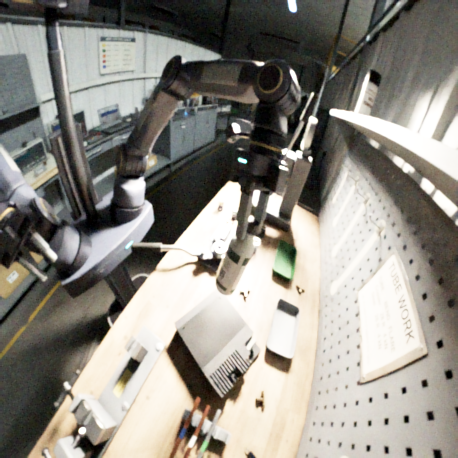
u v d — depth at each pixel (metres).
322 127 1.758
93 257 0.418
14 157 0.536
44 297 0.888
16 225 0.131
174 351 0.398
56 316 0.862
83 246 0.391
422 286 0.153
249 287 0.589
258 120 0.220
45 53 0.527
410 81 0.251
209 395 0.343
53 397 0.488
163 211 2.069
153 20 5.015
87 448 0.139
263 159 0.225
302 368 0.423
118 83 1.567
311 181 1.399
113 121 1.489
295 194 0.756
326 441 0.196
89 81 1.125
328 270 0.598
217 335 0.410
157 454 0.210
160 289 0.508
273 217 0.826
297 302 0.581
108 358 0.321
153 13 4.356
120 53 1.315
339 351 0.331
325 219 0.834
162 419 0.273
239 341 0.411
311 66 7.024
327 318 0.467
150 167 2.339
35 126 0.734
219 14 4.861
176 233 1.878
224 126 5.563
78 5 0.122
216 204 0.863
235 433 0.287
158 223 1.916
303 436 0.267
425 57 0.170
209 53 2.992
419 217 0.192
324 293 0.561
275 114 0.207
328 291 0.535
